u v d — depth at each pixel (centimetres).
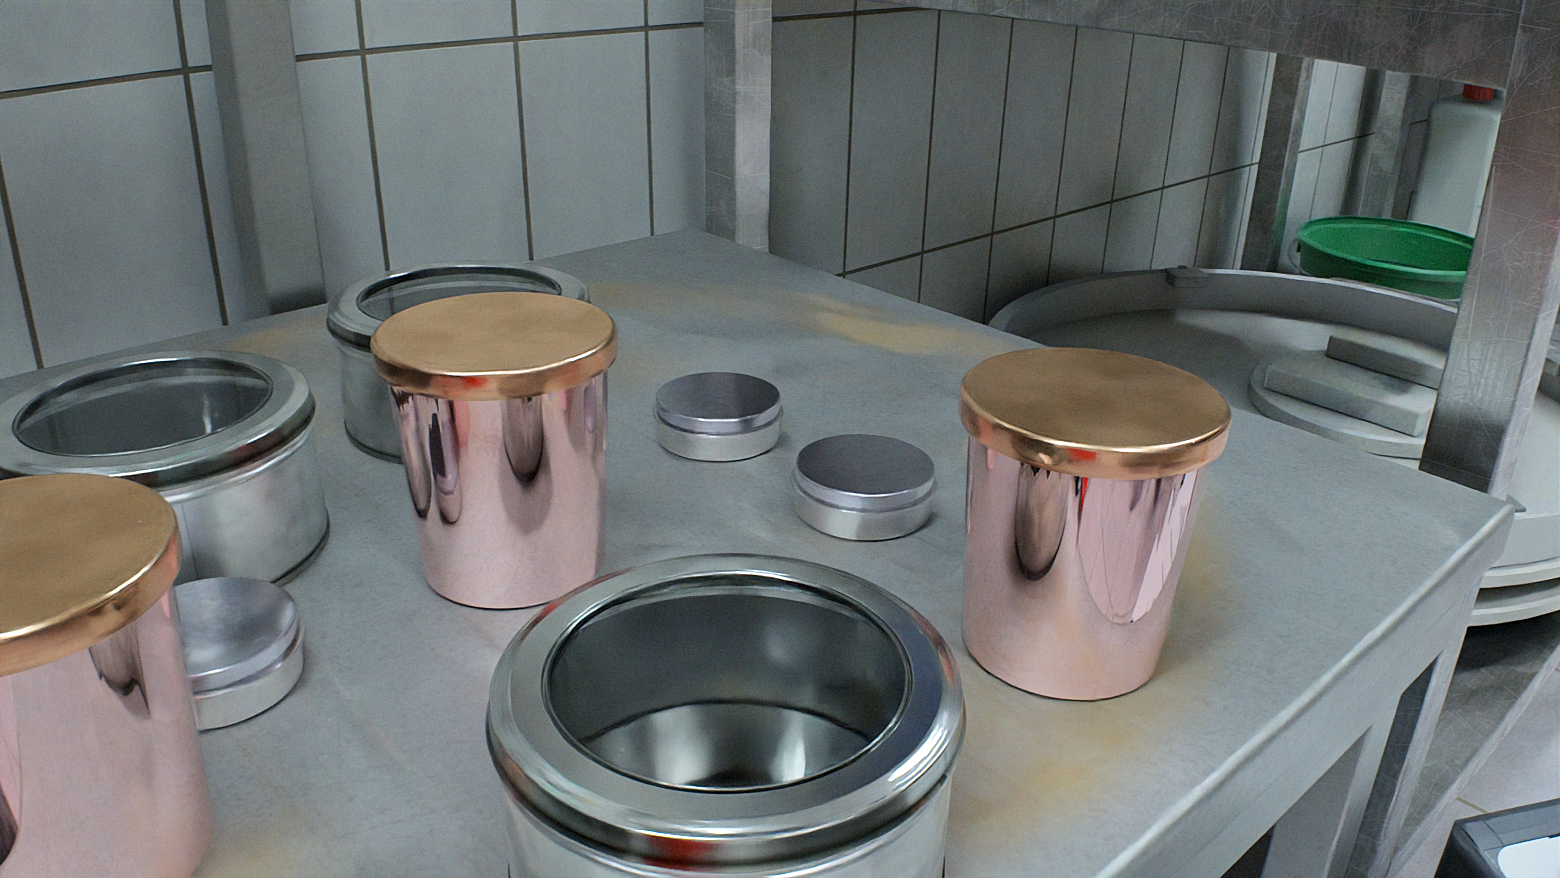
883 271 126.6
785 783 27.8
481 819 35.7
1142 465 36.6
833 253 120.4
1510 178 56.6
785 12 106.2
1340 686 43.6
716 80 96.9
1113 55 142.5
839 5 110.3
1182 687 42.3
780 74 108.1
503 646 43.6
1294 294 148.3
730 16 93.7
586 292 60.2
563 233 97.7
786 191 113.2
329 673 41.9
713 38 95.8
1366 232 192.5
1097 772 38.2
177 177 76.2
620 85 96.9
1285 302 149.0
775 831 26.6
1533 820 70.7
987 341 73.6
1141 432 37.5
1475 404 60.8
